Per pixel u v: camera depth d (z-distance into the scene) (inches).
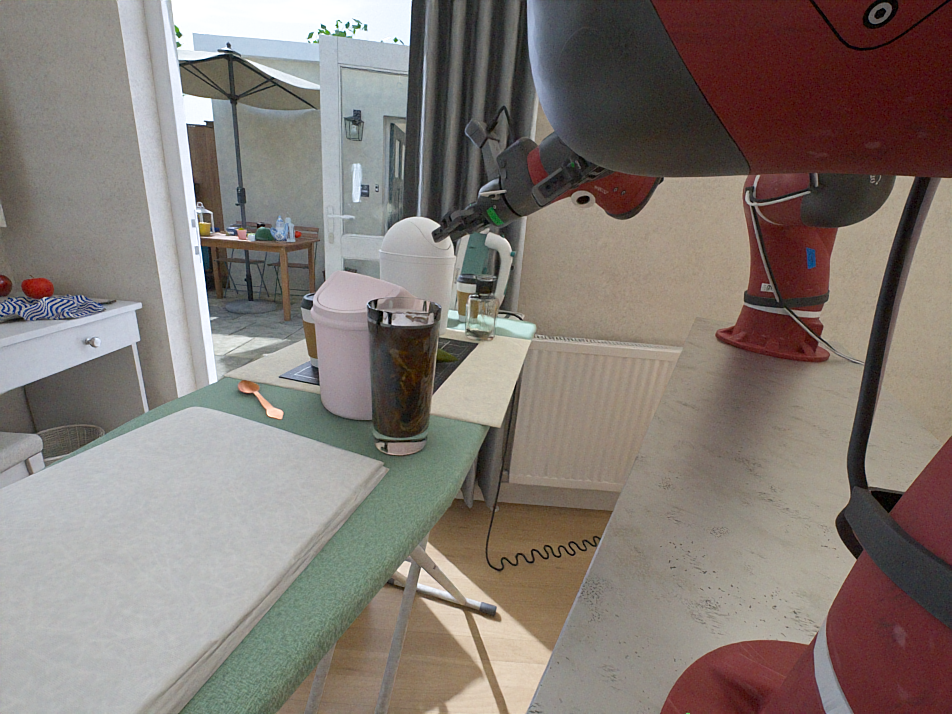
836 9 4.61
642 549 11.79
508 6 43.05
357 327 17.40
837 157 6.02
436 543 58.89
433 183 51.48
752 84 5.43
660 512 13.40
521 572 55.32
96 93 50.86
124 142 52.58
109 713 7.57
